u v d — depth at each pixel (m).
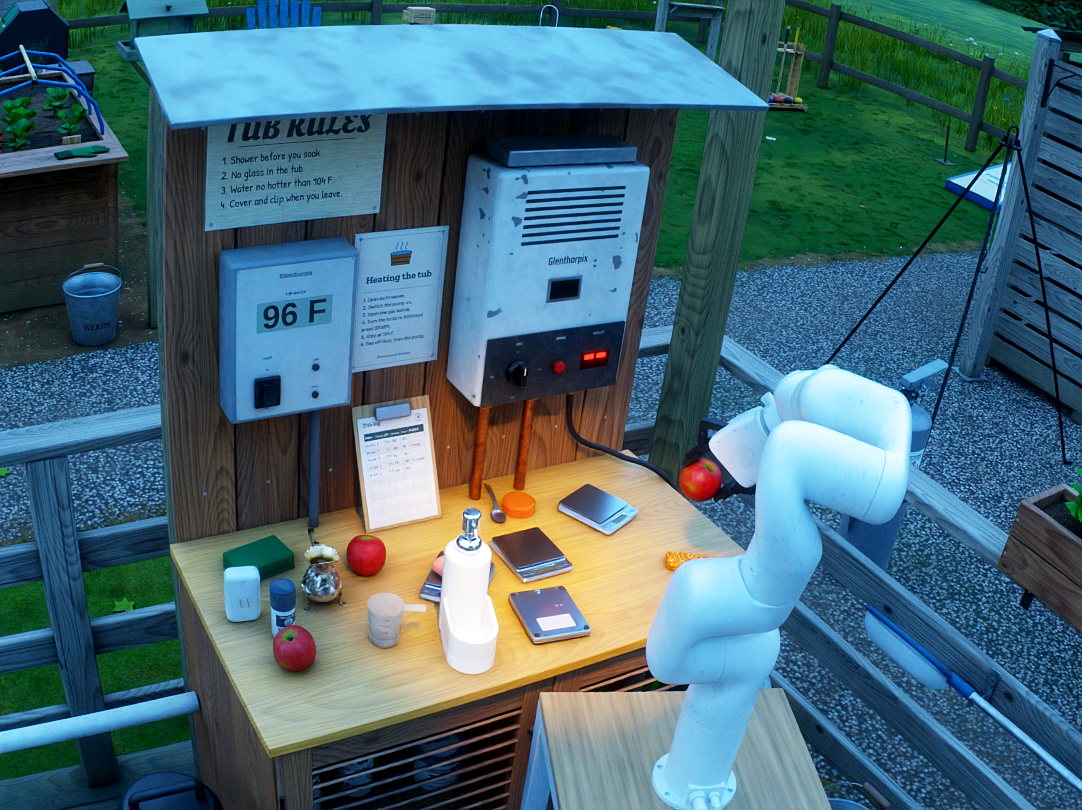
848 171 8.604
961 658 2.174
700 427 1.759
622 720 1.643
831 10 11.655
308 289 1.725
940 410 4.836
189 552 1.877
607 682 1.875
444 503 2.127
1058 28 40.871
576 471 2.292
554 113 1.904
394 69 1.617
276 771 1.574
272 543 1.885
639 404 4.497
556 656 1.776
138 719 1.933
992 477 4.336
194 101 1.407
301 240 1.763
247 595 1.711
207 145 1.592
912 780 2.758
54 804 2.293
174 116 1.364
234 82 1.474
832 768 2.785
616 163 1.895
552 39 1.869
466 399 2.104
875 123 10.744
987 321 5.062
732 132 2.310
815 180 8.147
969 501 4.137
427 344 1.993
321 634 1.744
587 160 1.857
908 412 1.278
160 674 2.775
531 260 1.870
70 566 2.084
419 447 2.045
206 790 1.678
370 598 1.844
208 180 1.620
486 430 2.082
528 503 2.123
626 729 1.626
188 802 1.645
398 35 1.728
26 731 1.818
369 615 1.804
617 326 2.040
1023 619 3.467
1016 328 5.168
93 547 2.128
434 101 1.559
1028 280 5.051
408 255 1.883
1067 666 3.250
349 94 1.517
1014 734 1.990
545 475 2.263
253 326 1.701
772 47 2.249
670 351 2.629
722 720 1.413
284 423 1.910
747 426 1.699
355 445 1.980
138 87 8.497
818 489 1.213
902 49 17.593
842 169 8.628
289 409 1.810
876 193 8.087
